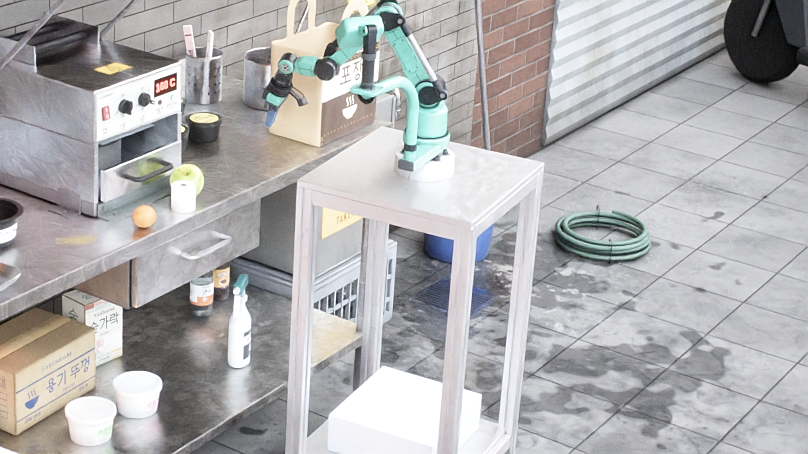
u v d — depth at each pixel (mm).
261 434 4622
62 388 4199
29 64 3837
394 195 3921
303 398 4182
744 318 5467
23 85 3807
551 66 6675
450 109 6095
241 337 4426
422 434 4174
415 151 3891
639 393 4958
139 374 4250
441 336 5230
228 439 4588
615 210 6065
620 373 5068
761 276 5781
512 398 4378
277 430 4647
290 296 4922
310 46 4444
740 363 5171
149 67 3864
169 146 3932
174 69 3901
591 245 5806
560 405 4865
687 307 5520
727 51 7896
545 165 6654
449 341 3921
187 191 3837
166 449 4064
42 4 4194
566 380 5008
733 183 6584
